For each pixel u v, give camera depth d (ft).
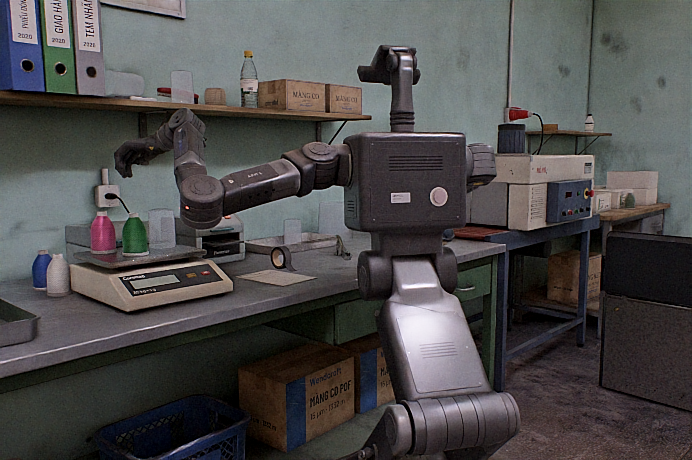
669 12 14.625
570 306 12.910
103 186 6.495
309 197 8.916
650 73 15.034
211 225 4.390
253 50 7.937
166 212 7.207
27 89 5.078
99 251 5.233
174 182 7.250
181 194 4.249
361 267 5.058
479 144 5.278
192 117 4.983
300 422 6.732
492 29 12.274
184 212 4.317
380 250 4.939
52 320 4.547
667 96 14.827
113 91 6.606
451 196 4.956
